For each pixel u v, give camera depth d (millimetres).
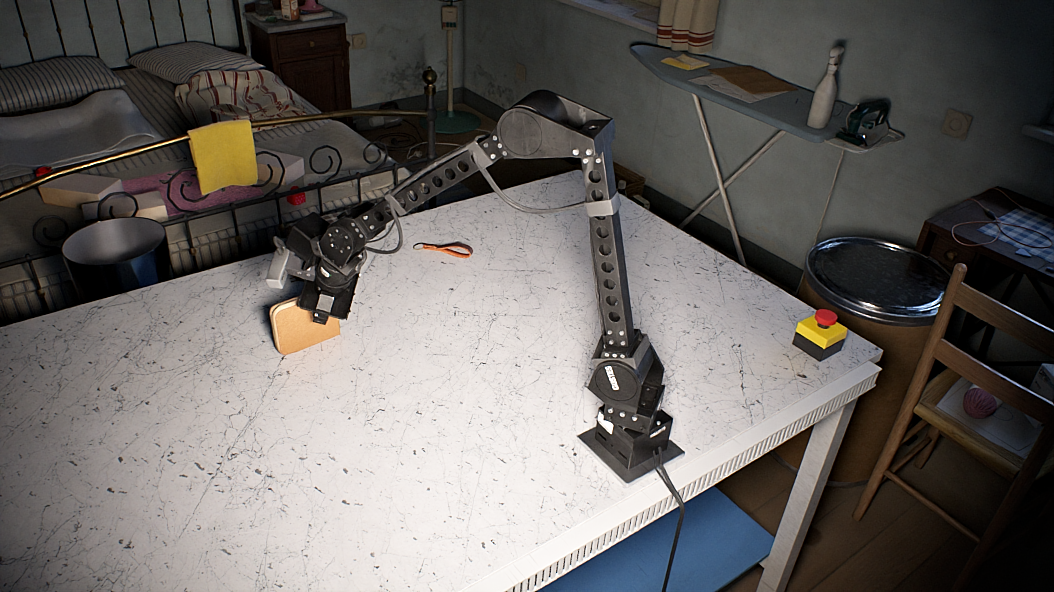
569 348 1466
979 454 1890
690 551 1861
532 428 1280
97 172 2706
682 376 1410
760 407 1347
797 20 2906
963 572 1998
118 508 1102
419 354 1431
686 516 1951
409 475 1182
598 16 3780
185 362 1382
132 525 1078
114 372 1350
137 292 1559
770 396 1373
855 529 2232
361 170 2751
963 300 1789
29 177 2639
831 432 1597
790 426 1329
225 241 2374
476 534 1095
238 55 3560
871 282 2139
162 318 1489
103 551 1039
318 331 1432
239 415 1275
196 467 1175
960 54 2463
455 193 3929
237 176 2238
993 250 2109
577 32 3940
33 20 3412
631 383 1125
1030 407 1730
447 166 1100
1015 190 2451
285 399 1313
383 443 1236
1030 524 2090
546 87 4287
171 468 1171
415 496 1148
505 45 4480
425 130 4628
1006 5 2308
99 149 2821
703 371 1425
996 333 2641
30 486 1126
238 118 3032
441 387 1357
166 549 1048
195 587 1001
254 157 2232
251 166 2238
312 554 1053
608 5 3791
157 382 1333
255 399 1309
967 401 1956
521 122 986
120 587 994
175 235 2343
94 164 1992
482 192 3964
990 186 2511
